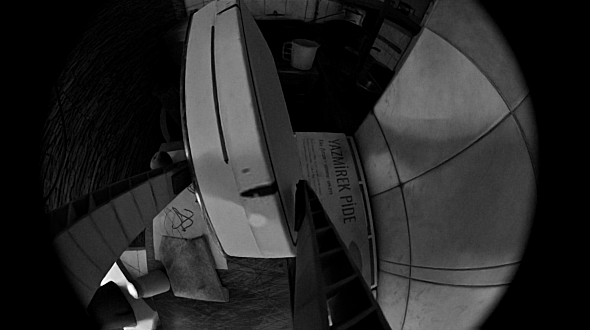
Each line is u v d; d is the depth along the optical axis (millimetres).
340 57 752
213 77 53
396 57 1498
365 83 578
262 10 833
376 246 291
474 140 75
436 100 133
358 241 252
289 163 97
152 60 541
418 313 86
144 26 286
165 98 593
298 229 55
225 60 52
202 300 176
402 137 231
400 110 226
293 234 66
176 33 343
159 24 408
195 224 250
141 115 603
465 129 89
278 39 552
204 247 227
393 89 233
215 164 59
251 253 62
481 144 63
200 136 59
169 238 221
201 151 60
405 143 224
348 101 516
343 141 353
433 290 88
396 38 1308
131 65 366
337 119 506
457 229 93
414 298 118
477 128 67
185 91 59
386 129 279
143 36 335
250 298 198
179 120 795
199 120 58
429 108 153
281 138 90
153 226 225
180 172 56
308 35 931
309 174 306
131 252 694
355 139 424
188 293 159
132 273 579
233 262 230
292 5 802
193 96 58
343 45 777
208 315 159
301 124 992
